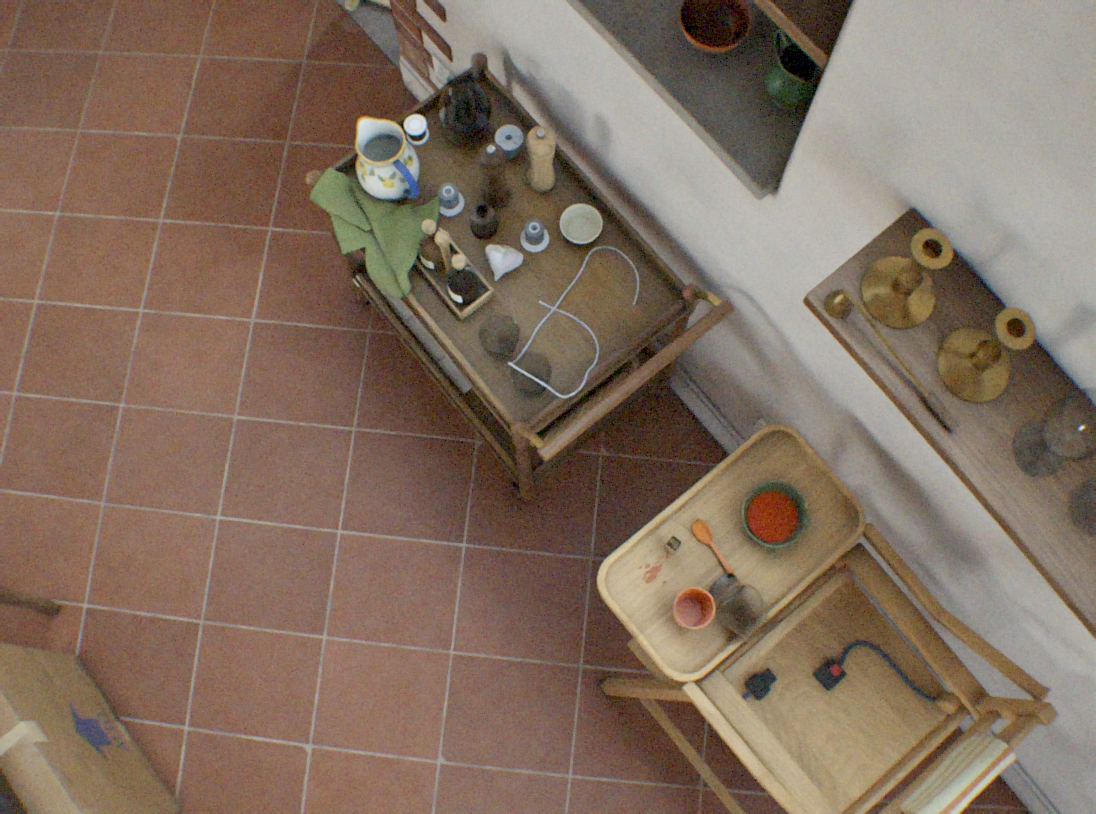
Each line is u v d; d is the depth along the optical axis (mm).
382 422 2754
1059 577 1251
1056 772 2221
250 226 2896
